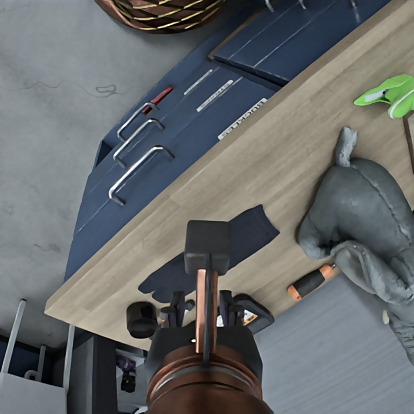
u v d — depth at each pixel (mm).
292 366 523
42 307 1703
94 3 824
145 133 624
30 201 1231
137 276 414
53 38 858
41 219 1306
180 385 119
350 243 284
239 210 380
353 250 277
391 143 370
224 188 352
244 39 568
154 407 101
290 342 558
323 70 282
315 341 523
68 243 1435
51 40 860
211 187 346
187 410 91
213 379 120
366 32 263
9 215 1244
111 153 743
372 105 323
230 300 261
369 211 298
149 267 408
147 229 363
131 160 577
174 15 760
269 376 542
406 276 260
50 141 1090
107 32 897
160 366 141
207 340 126
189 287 452
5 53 837
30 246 1386
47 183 1201
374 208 296
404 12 251
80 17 841
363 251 263
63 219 1338
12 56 851
